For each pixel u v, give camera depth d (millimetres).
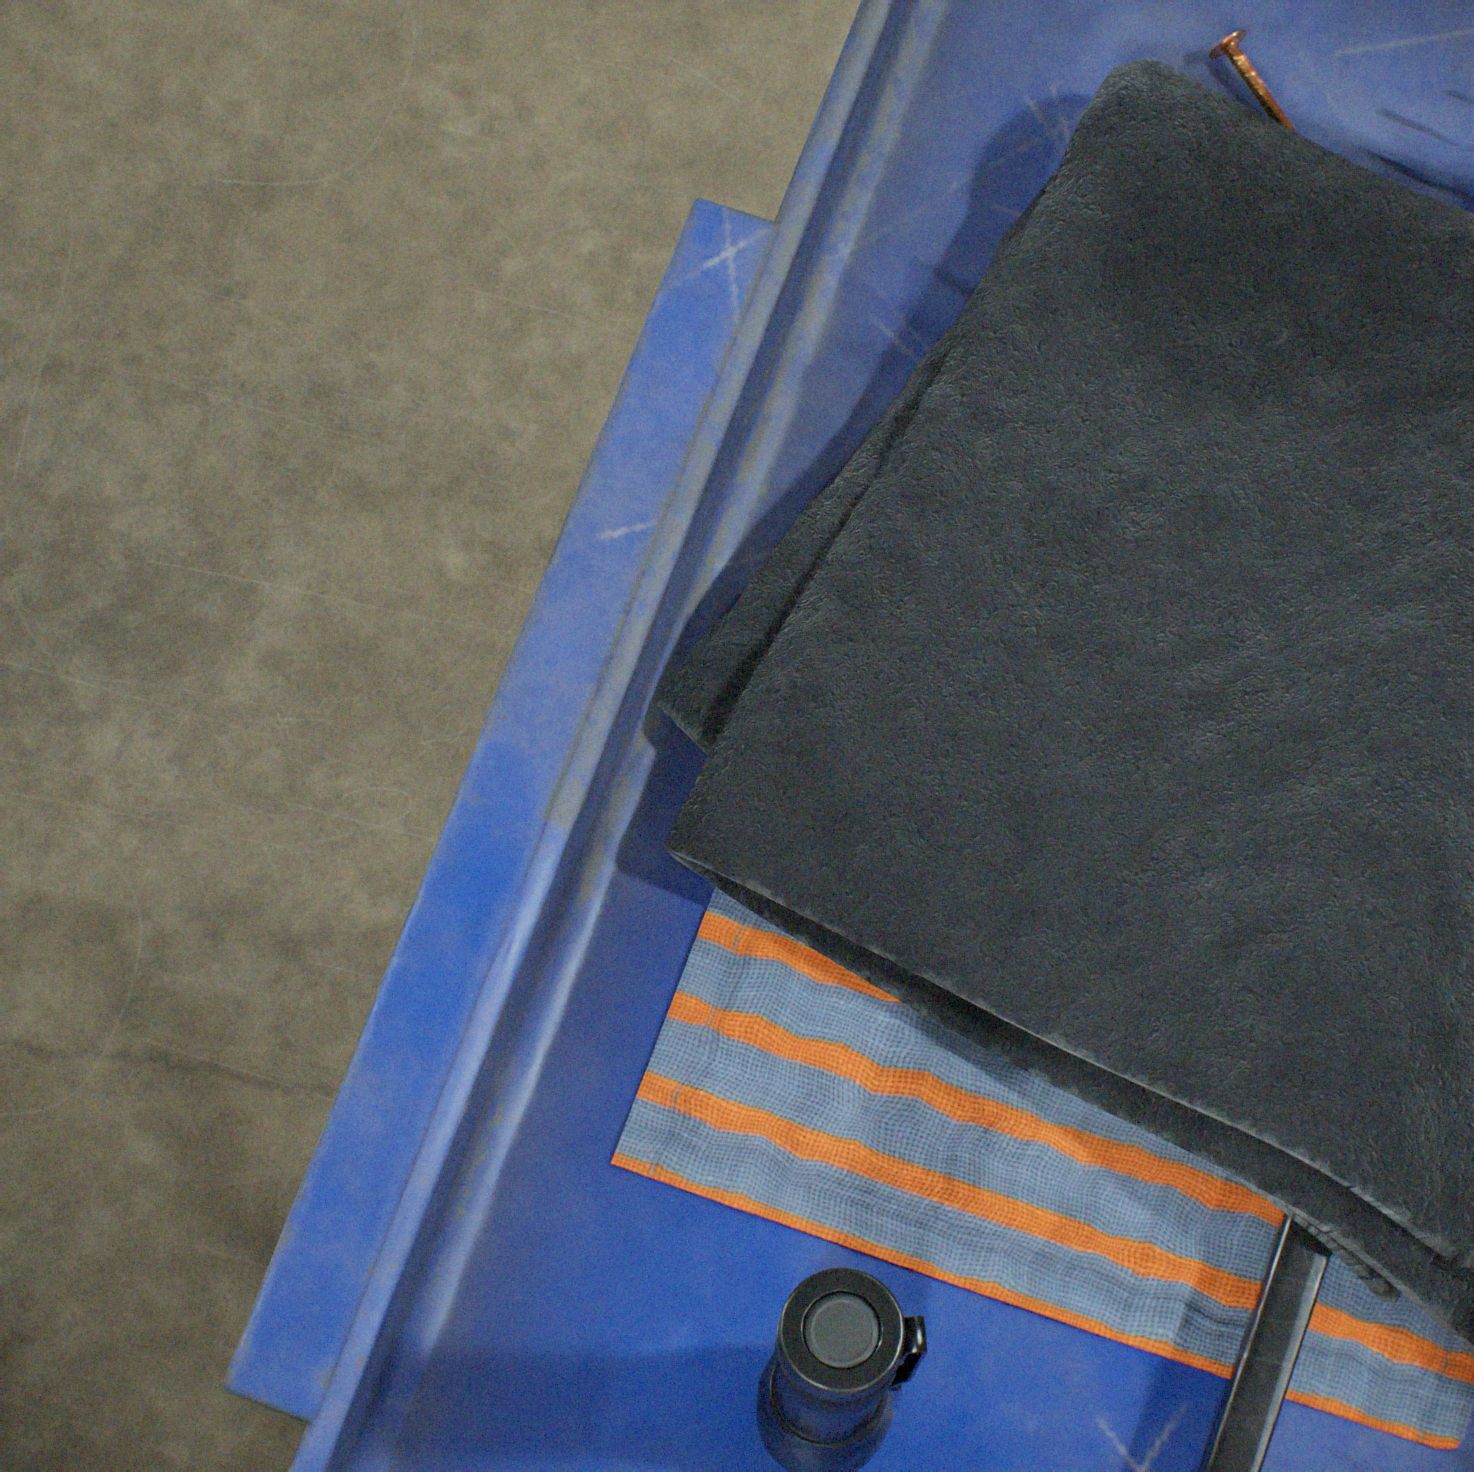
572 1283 616
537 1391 609
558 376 1735
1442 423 651
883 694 636
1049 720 635
